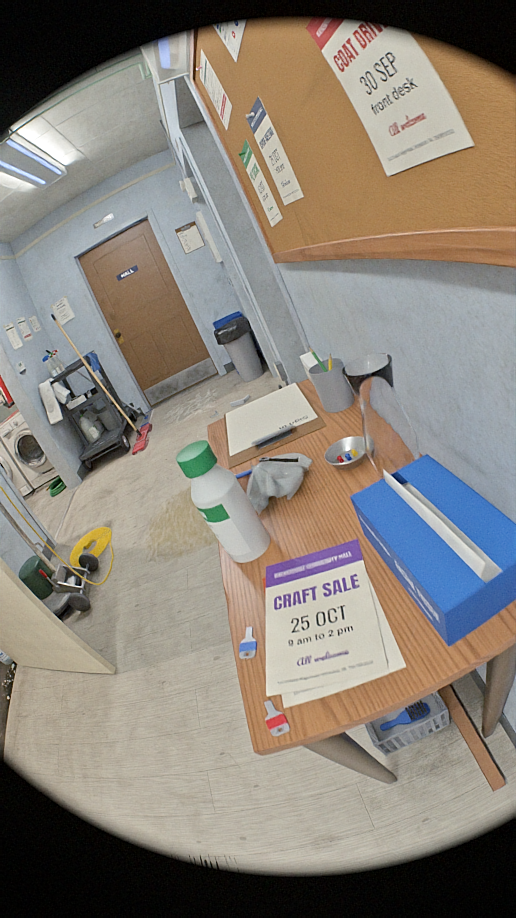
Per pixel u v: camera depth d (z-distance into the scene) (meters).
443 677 0.330
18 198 2.162
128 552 2.120
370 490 0.513
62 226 3.186
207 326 4.131
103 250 3.539
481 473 0.465
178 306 4.045
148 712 1.150
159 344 4.172
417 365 0.520
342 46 0.195
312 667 0.398
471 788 0.606
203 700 1.158
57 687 1.330
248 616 0.500
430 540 0.404
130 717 1.138
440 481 0.474
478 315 0.323
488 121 0.150
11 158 1.357
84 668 1.352
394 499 0.481
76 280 3.517
